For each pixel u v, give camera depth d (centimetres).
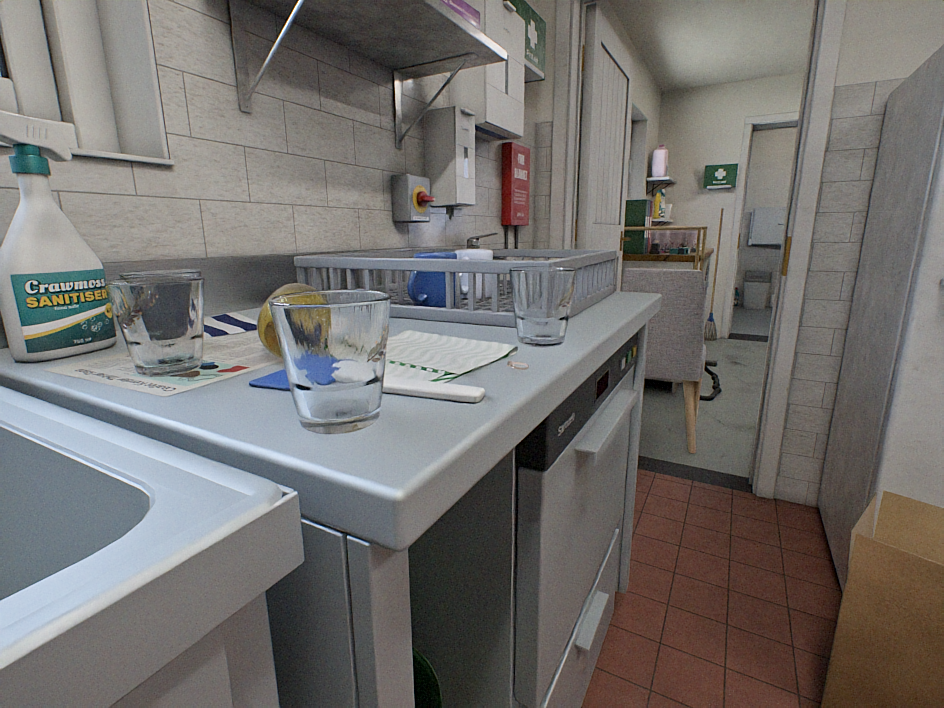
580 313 84.4
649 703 108.2
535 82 200.7
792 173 173.5
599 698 109.5
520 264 69.1
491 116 144.5
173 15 75.9
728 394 313.0
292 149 98.2
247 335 67.8
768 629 128.1
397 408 39.1
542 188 210.7
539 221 214.4
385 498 26.7
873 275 141.6
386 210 125.8
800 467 184.2
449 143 133.5
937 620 85.9
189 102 79.4
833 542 151.0
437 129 134.5
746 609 134.9
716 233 461.2
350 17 92.5
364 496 27.5
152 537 22.7
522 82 160.9
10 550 40.7
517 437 40.5
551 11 194.3
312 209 104.3
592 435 77.9
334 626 31.4
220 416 37.7
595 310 87.5
